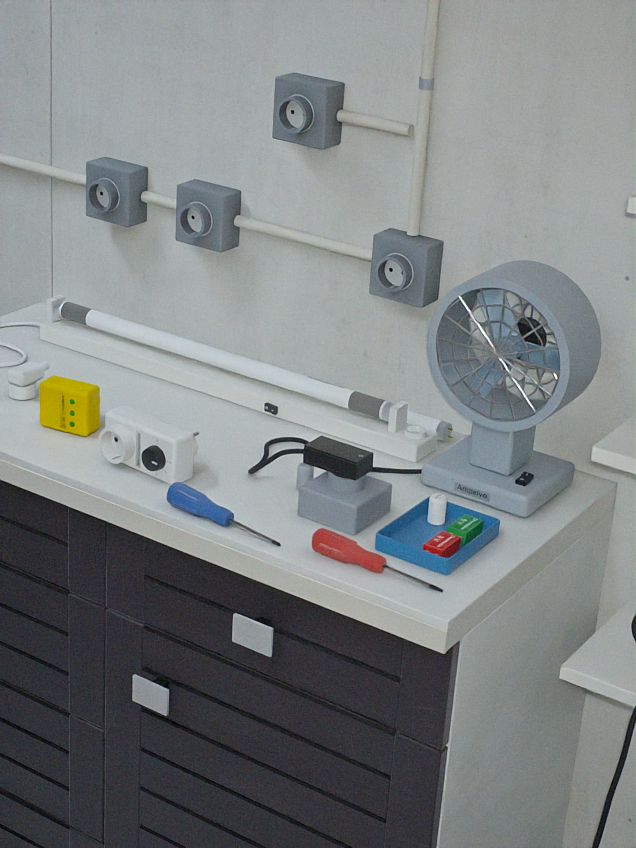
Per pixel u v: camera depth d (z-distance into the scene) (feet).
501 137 6.623
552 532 6.361
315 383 7.120
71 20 7.708
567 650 6.875
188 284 7.817
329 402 7.105
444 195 6.861
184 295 7.854
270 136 7.270
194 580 6.423
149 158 7.706
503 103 6.569
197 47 7.342
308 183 7.235
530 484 6.522
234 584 6.306
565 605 6.690
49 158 8.069
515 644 6.318
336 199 7.177
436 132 6.786
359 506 6.190
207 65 7.342
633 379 6.633
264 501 6.454
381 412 6.946
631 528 6.860
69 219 8.123
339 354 7.439
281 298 7.526
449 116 6.728
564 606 6.683
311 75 7.045
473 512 6.332
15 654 7.206
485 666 6.110
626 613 6.468
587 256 6.574
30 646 7.129
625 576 6.952
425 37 6.603
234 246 7.529
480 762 6.357
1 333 7.955
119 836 7.197
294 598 6.151
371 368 7.362
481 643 6.009
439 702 5.908
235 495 6.486
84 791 7.236
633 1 6.127
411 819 6.170
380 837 6.294
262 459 6.760
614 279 6.539
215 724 6.618
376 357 7.327
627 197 6.394
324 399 7.104
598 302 6.612
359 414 7.098
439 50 6.656
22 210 8.288
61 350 7.798
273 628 6.149
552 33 6.353
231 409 7.274
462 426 7.182
